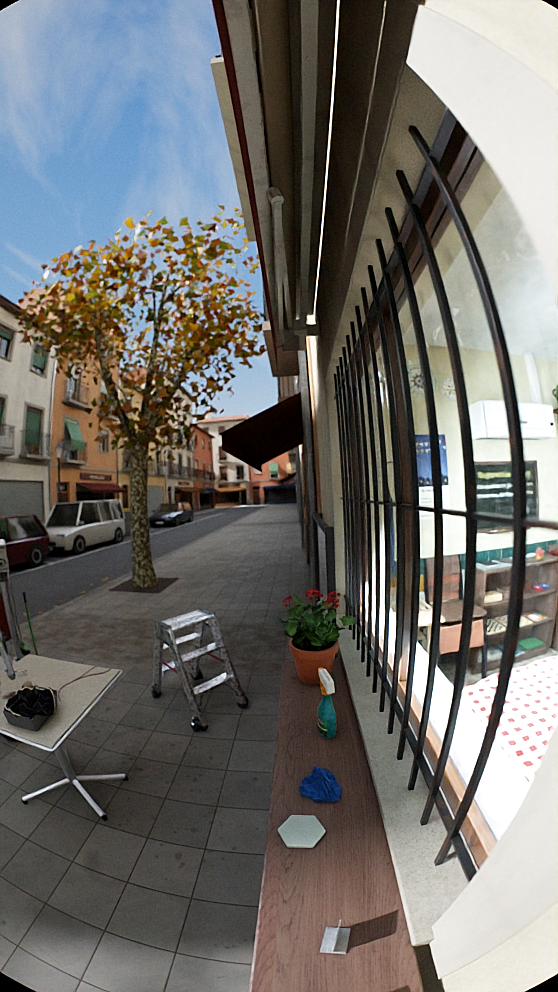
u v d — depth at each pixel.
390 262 0.622
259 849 0.907
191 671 2.600
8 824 0.662
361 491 1.261
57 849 0.653
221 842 0.940
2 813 0.712
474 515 0.413
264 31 0.233
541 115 0.074
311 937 0.190
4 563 1.806
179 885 0.650
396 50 0.157
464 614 0.427
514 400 0.303
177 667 1.988
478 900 0.123
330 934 0.191
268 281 1.366
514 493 0.311
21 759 1.187
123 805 1.089
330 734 0.817
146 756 1.538
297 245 1.388
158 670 2.207
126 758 1.484
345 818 0.500
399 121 0.301
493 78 0.081
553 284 0.158
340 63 0.362
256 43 0.278
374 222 0.604
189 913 0.505
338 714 0.941
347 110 0.473
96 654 2.904
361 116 0.410
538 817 0.127
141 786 1.265
